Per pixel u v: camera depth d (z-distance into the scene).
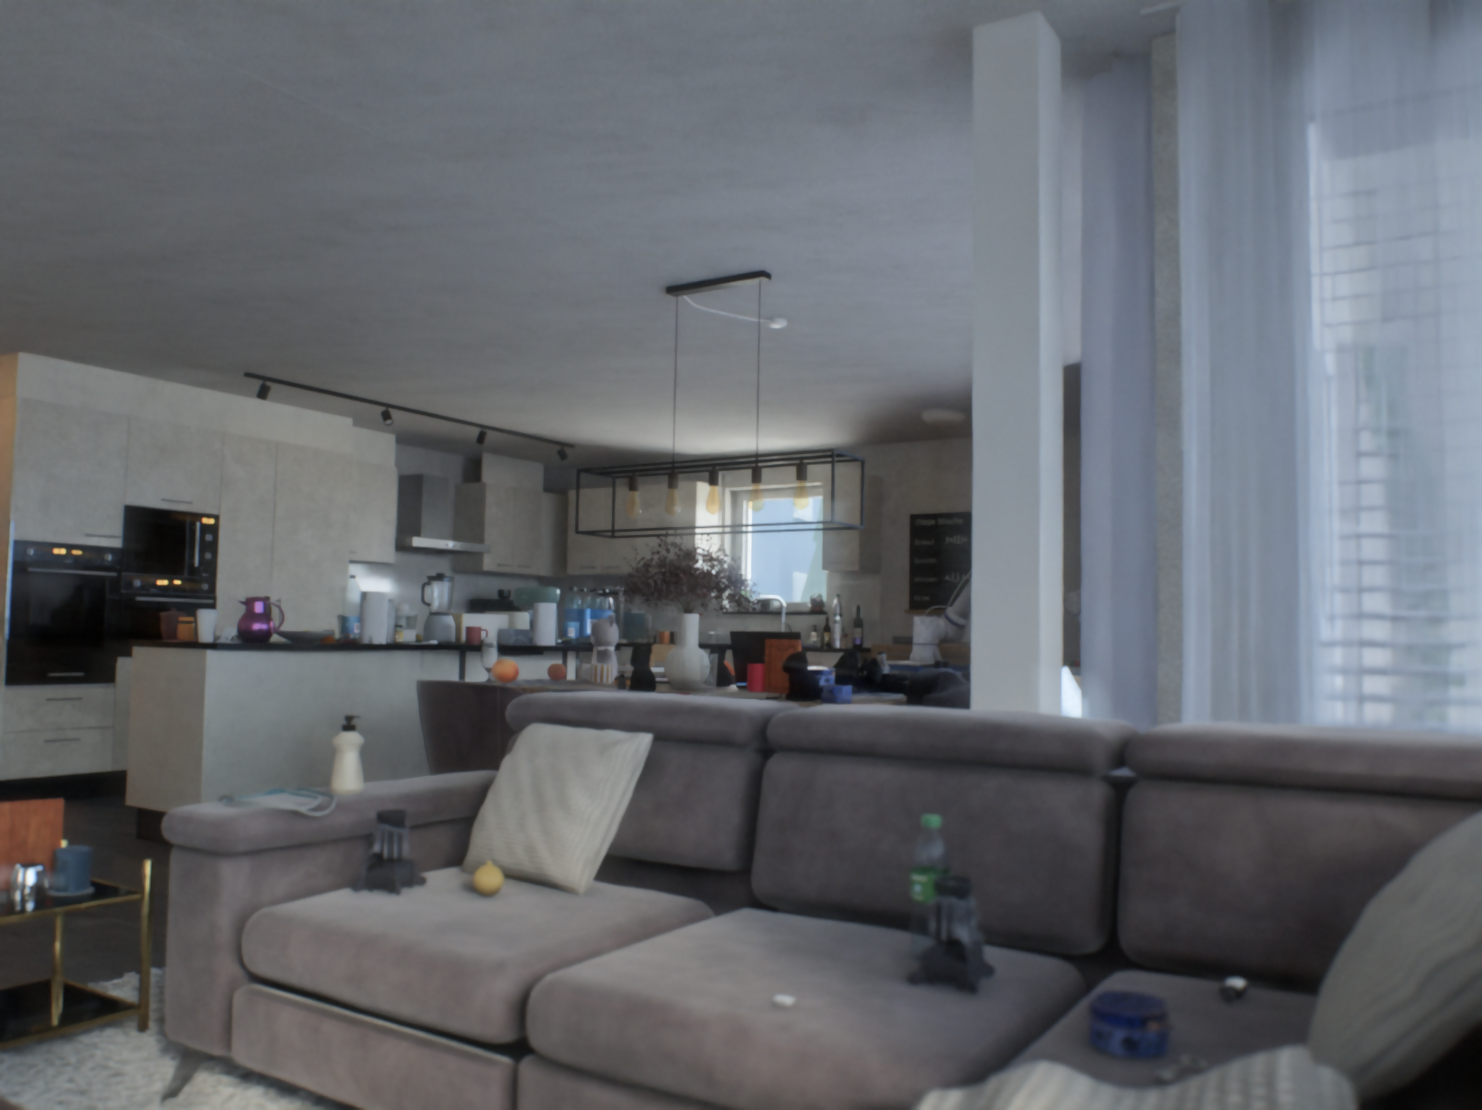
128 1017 2.824
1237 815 1.936
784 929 2.125
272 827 2.333
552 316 5.284
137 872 4.527
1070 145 3.343
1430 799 1.827
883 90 3.031
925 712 2.339
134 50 2.860
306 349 5.979
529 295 4.958
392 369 6.416
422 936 2.034
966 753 2.223
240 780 5.123
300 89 3.071
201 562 6.934
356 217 4.038
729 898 2.594
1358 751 1.882
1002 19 2.664
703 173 3.608
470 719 4.092
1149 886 1.982
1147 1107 1.221
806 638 8.843
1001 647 2.574
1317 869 1.850
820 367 6.197
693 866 2.648
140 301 5.120
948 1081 1.489
